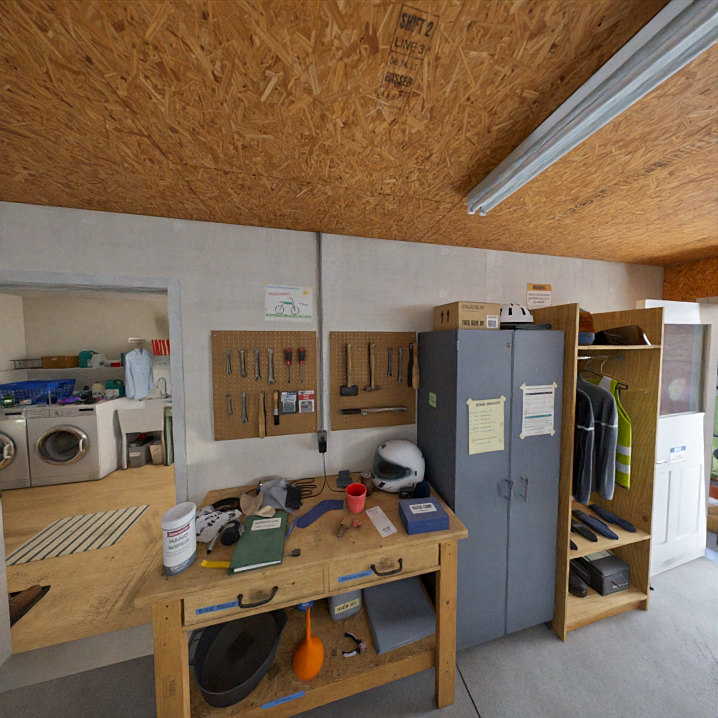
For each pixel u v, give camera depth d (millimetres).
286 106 622
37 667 1183
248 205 1073
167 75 549
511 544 1222
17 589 1561
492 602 1211
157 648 784
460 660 1207
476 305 1225
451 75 551
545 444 1244
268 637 1109
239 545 899
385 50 503
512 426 1187
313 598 895
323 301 1365
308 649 1016
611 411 1234
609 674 1155
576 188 960
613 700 1071
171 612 789
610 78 518
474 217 1182
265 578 823
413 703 1064
